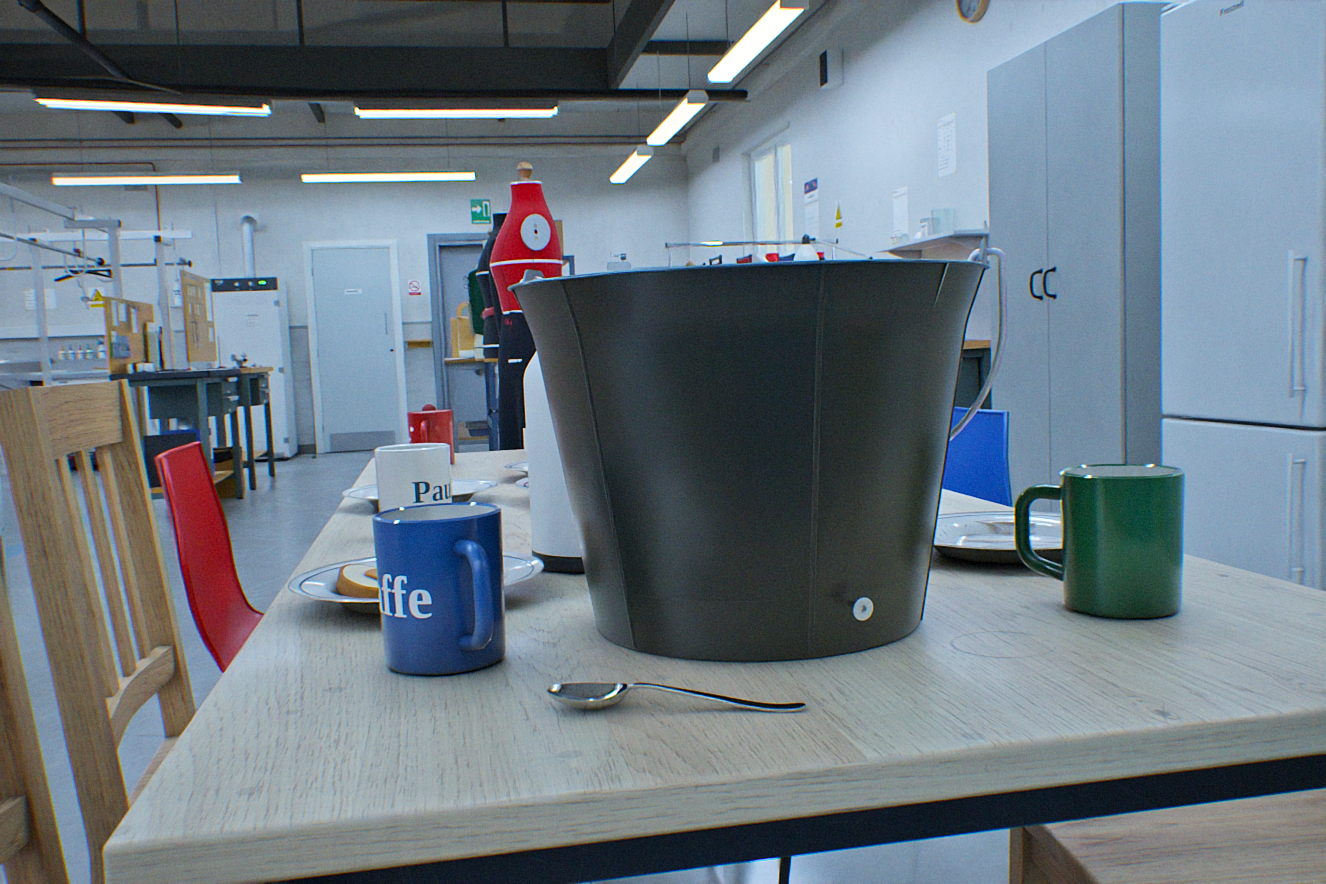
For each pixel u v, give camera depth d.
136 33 10.870
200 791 0.523
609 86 10.288
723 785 0.516
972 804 0.615
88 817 1.125
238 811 0.498
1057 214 4.020
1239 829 1.086
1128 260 3.671
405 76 10.018
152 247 11.042
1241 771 0.645
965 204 5.726
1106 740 0.551
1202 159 2.969
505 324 3.802
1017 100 4.248
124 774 2.644
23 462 1.088
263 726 0.613
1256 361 2.814
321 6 11.163
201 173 10.270
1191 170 3.014
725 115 10.002
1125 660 0.668
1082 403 3.931
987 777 0.541
